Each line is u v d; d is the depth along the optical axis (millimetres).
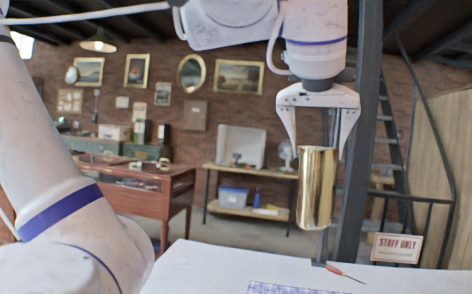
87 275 291
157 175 1853
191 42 413
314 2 378
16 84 423
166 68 4422
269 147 4196
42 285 252
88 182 452
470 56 3134
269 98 4163
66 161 448
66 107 4786
